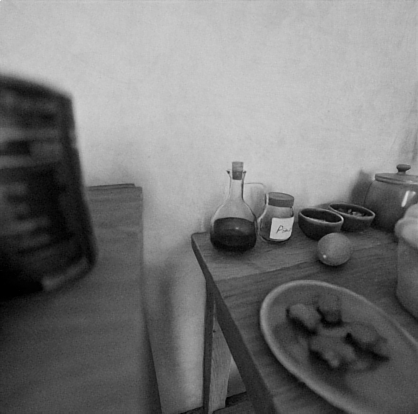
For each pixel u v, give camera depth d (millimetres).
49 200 102
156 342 557
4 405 66
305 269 335
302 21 369
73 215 117
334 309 221
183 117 377
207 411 623
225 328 390
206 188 437
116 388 69
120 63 319
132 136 366
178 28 322
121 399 66
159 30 316
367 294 272
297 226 502
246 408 618
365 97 464
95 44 301
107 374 73
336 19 384
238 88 382
